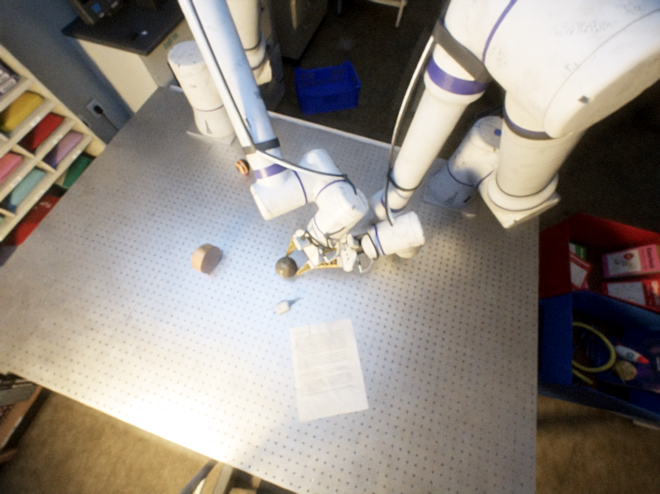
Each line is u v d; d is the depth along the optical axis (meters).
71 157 1.184
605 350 1.202
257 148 0.548
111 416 1.472
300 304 0.847
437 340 0.817
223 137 1.097
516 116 0.344
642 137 2.453
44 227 0.924
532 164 0.443
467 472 0.690
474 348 0.811
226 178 1.028
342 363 0.782
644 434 1.518
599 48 0.226
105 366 0.760
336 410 0.735
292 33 2.380
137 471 1.381
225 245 0.919
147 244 0.911
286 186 0.610
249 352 0.789
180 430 0.706
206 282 0.865
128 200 0.976
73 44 1.262
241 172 0.997
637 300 1.225
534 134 0.354
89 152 1.432
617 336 1.271
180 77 0.881
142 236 0.922
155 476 1.375
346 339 0.809
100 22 1.242
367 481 0.676
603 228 1.313
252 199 0.995
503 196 0.679
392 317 0.840
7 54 0.893
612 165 2.306
